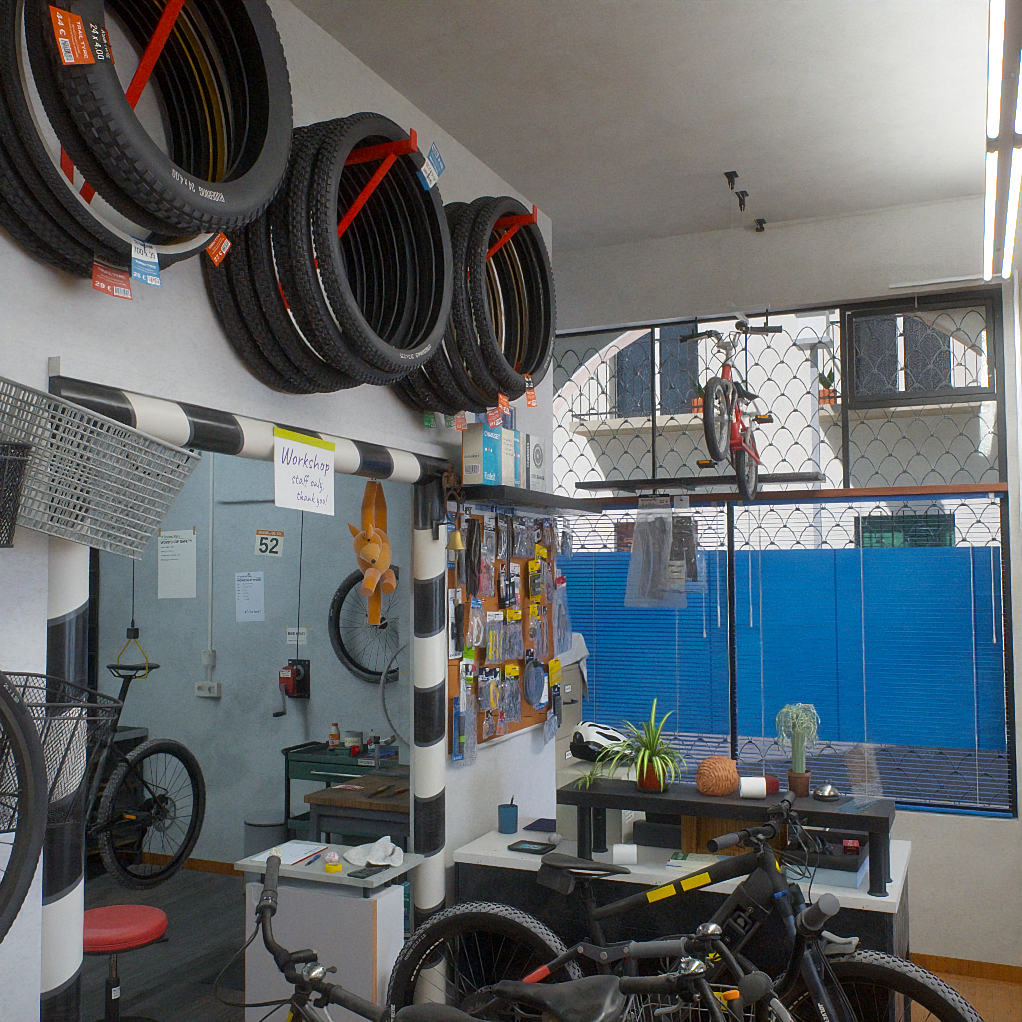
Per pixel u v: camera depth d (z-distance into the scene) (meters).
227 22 2.411
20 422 2.000
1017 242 4.698
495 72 3.600
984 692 4.755
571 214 5.016
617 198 4.807
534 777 4.716
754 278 5.169
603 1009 2.106
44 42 1.967
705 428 4.013
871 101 3.835
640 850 3.799
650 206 4.913
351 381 3.043
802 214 5.033
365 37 3.362
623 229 5.237
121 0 2.436
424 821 3.799
